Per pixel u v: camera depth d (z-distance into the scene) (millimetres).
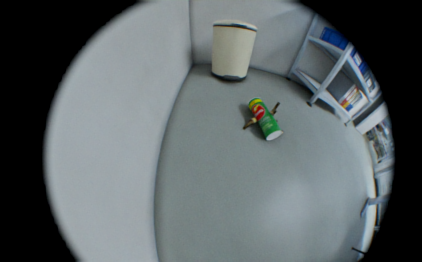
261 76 595
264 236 230
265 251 208
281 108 444
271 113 308
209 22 279
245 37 245
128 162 164
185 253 200
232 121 377
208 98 426
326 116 520
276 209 263
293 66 527
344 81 260
